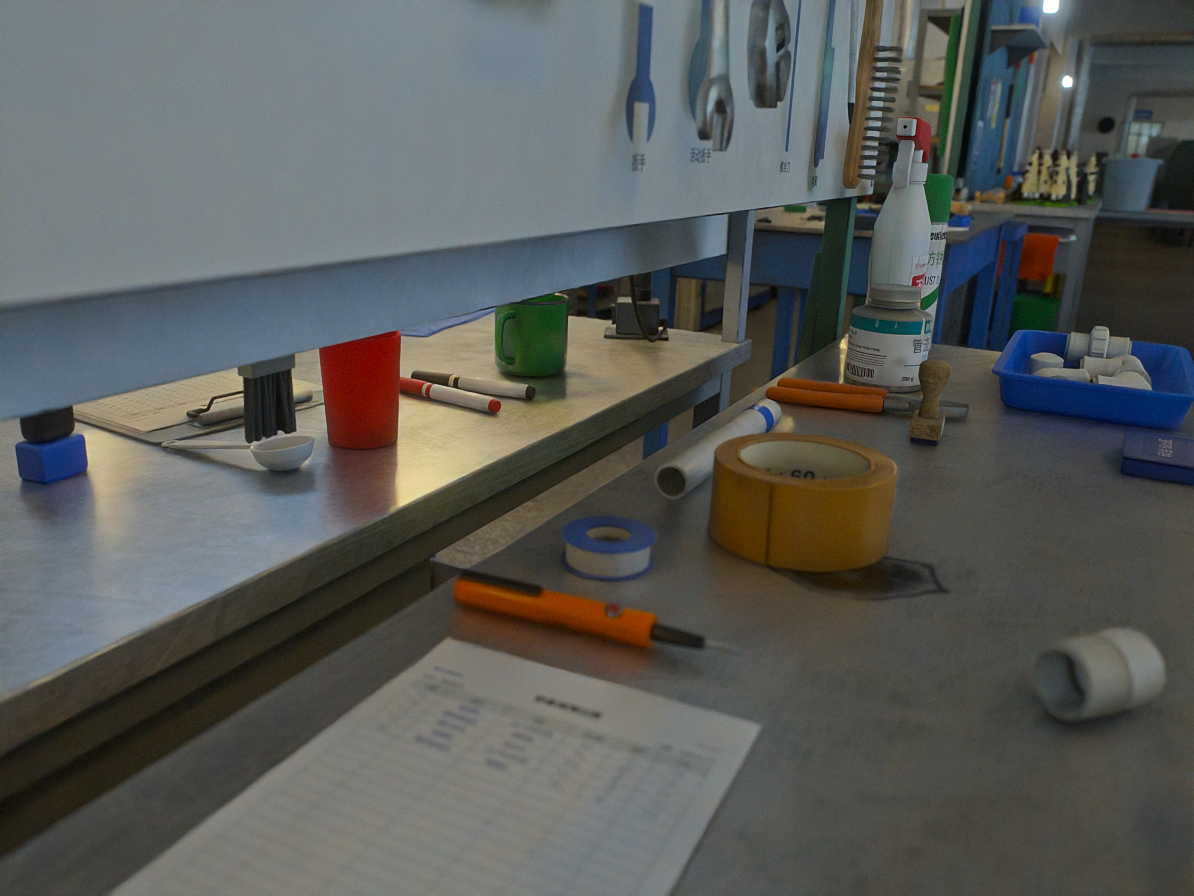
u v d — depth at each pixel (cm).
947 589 52.0
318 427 89.6
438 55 40.4
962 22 367.9
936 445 77.7
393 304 71.4
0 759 48.7
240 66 31.6
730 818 33.6
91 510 68.4
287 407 67.5
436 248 42.5
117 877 29.9
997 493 67.2
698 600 49.6
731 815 33.8
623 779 35.3
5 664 48.8
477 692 40.5
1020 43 395.7
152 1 28.5
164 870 30.1
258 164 33.0
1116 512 64.5
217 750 36.2
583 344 130.7
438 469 79.7
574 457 99.9
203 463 78.8
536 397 103.0
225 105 31.4
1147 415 84.5
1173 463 70.5
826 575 53.0
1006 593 51.9
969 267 256.7
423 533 78.2
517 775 35.3
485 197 45.2
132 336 52.4
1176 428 85.6
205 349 56.9
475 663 42.7
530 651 44.0
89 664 49.9
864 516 53.0
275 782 34.4
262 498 71.9
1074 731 39.6
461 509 78.7
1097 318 666.7
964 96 359.3
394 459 81.7
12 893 29.1
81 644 50.9
